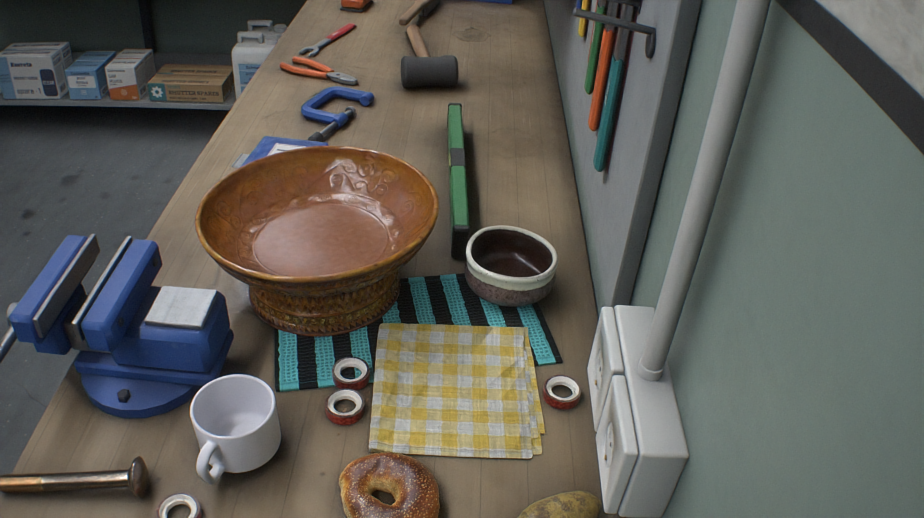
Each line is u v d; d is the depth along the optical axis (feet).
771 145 1.413
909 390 0.891
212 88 9.446
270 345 2.833
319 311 2.816
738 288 1.551
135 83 9.401
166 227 3.404
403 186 3.153
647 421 1.860
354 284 2.594
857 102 1.073
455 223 3.287
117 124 10.338
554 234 3.558
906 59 0.938
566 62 4.179
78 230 8.208
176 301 2.490
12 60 9.155
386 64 5.093
